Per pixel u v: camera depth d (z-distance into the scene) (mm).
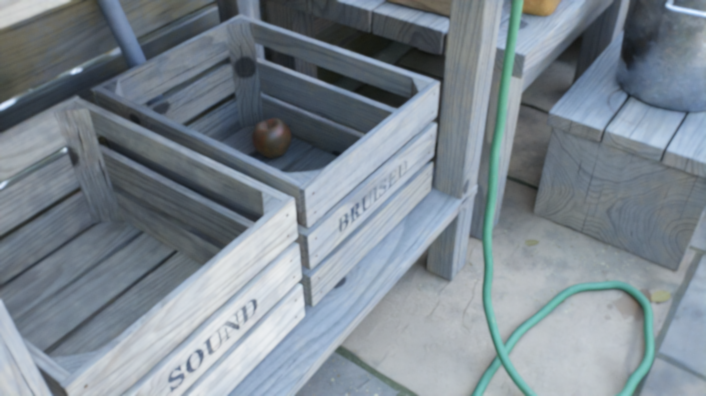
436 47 1105
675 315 1164
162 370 667
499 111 965
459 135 1020
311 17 1335
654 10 1114
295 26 1303
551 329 1139
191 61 1076
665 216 1187
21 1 370
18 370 452
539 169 1483
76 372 574
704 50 1104
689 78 1145
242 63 1158
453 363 1087
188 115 1118
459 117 1001
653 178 1161
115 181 981
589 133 1177
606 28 1562
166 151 846
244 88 1190
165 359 674
